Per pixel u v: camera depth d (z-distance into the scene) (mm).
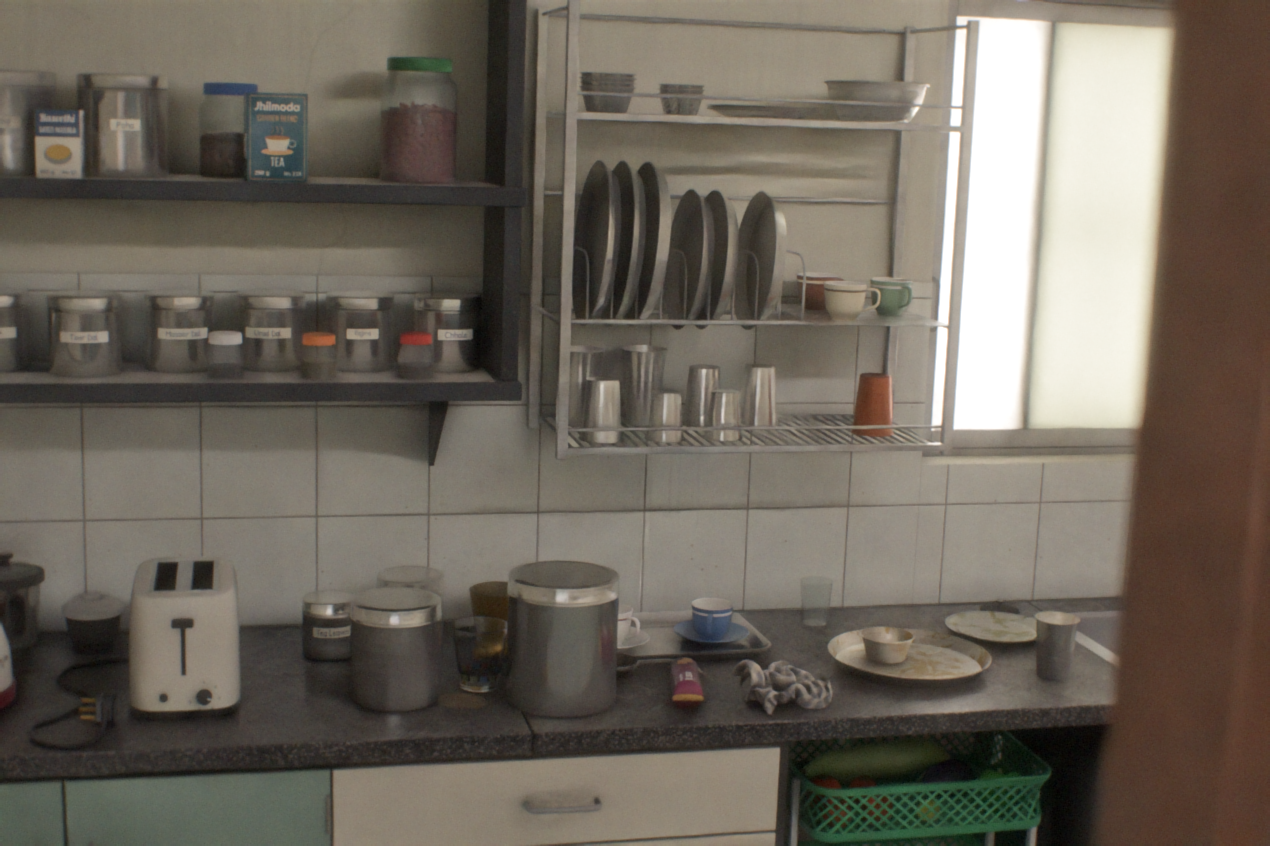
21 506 2965
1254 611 612
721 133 3128
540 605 2657
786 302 3207
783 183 3171
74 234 2910
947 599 3391
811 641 3120
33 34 2838
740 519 3264
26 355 2827
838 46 3147
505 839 2650
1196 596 642
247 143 2709
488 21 2986
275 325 2879
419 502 3120
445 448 3113
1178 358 653
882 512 3326
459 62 3002
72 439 2964
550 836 2665
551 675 2673
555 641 2662
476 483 3138
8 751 2461
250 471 3043
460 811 2625
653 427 2880
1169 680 661
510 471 3148
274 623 3101
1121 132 3386
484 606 3014
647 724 2669
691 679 2734
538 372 3105
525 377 3123
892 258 3224
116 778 2502
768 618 3254
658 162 3112
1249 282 607
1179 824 654
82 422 2963
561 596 2649
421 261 3049
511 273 2849
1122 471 3427
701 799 2711
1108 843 708
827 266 3218
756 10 3102
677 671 2784
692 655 2967
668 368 3179
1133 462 687
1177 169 653
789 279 3207
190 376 2818
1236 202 614
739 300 3112
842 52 3151
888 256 3242
